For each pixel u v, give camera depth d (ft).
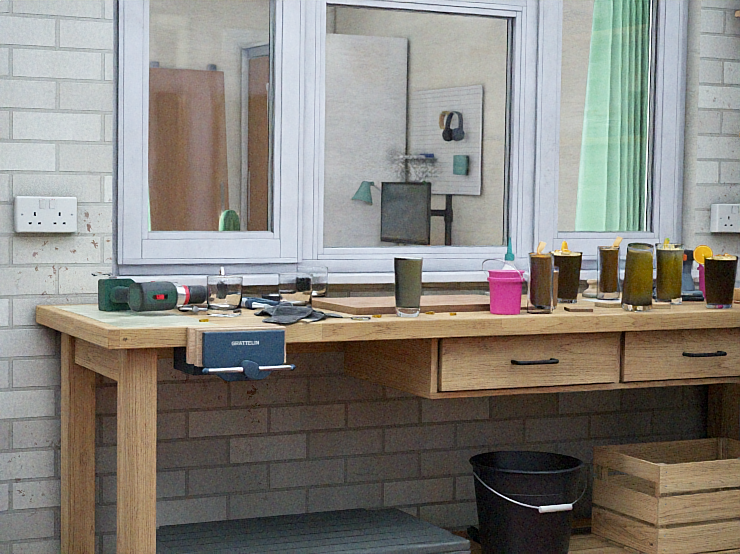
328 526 12.219
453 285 13.627
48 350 12.019
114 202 12.383
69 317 11.014
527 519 12.151
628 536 12.997
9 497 11.956
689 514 12.747
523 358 11.776
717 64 14.787
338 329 10.885
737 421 14.784
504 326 11.507
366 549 11.470
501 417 13.944
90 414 11.882
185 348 10.540
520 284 11.735
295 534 11.900
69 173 12.003
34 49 11.816
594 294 13.650
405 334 11.131
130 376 10.389
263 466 12.912
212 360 10.170
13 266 11.852
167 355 12.185
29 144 11.847
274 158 12.965
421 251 13.694
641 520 13.712
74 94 11.980
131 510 10.454
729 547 12.962
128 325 10.324
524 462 12.971
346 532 11.998
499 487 12.184
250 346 10.286
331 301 12.004
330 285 13.083
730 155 14.931
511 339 11.716
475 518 13.889
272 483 12.960
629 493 12.975
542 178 14.160
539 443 14.149
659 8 14.669
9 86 11.749
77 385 11.820
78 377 11.820
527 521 12.154
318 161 13.173
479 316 11.521
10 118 11.768
